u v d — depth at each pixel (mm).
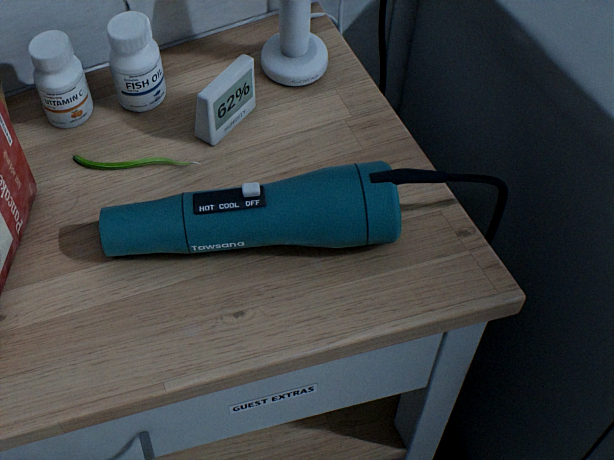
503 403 955
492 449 1033
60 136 797
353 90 744
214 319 624
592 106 619
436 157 929
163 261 670
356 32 888
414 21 892
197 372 599
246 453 878
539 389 854
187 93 793
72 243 705
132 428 665
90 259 689
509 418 952
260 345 601
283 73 757
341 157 697
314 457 859
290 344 596
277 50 774
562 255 730
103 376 615
